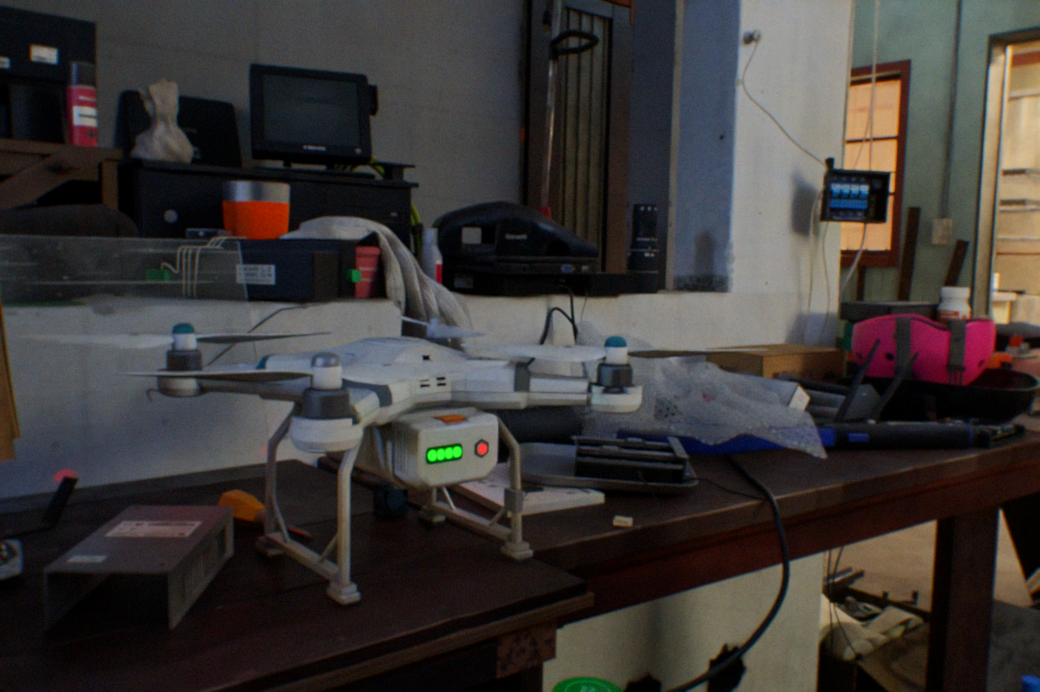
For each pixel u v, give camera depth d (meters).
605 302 1.485
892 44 4.424
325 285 1.082
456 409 0.687
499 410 1.136
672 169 2.387
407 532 0.804
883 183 1.750
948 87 4.224
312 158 1.475
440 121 1.915
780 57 1.721
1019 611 1.801
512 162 2.047
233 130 1.610
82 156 1.195
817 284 1.869
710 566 0.943
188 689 0.509
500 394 0.693
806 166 1.807
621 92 4.084
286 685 0.537
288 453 1.085
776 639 1.892
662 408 1.428
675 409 1.444
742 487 1.004
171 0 1.548
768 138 1.720
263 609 0.625
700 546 0.923
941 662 1.305
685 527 0.887
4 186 1.141
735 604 1.789
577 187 3.998
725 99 1.672
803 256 1.829
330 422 0.531
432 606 0.636
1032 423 1.452
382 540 0.780
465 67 1.943
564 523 0.854
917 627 2.239
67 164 1.165
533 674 0.854
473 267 1.334
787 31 1.728
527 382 0.699
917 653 2.089
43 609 0.617
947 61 4.222
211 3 1.591
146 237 1.244
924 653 2.098
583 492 0.933
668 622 1.662
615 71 4.048
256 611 0.621
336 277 1.109
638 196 2.471
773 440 1.158
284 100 1.463
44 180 1.169
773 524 0.985
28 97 1.312
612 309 1.496
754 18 1.661
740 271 1.703
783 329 1.808
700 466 1.101
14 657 0.544
